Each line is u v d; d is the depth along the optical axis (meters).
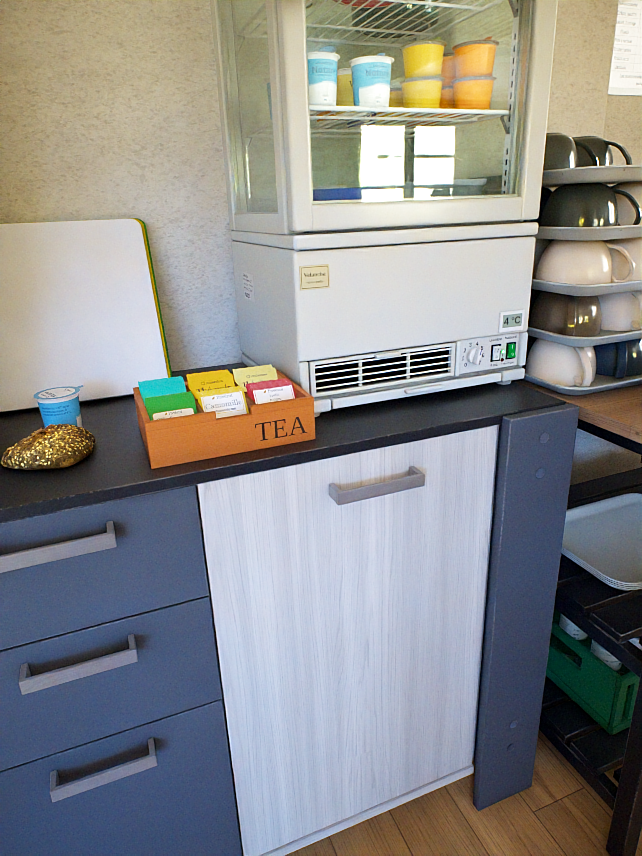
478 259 0.929
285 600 0.868
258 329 1.057
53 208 1.075
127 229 1.069
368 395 0.931
